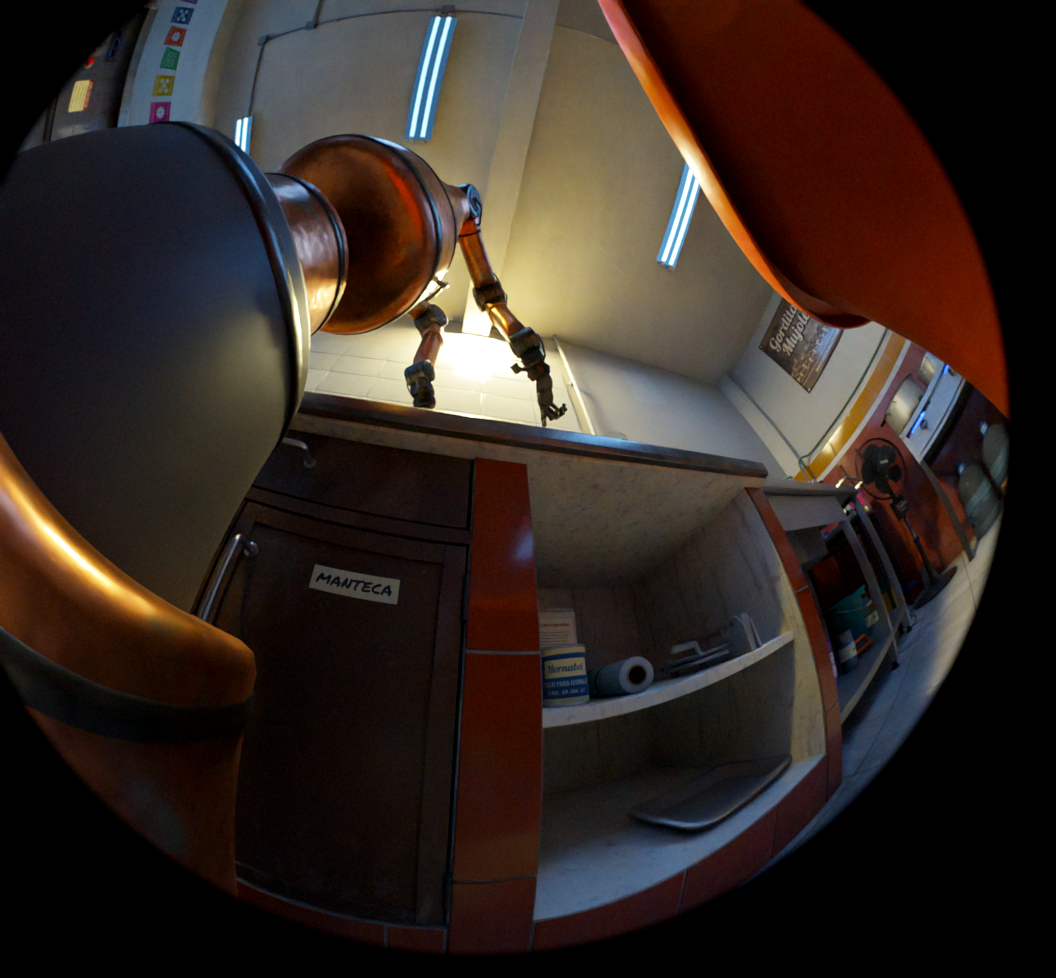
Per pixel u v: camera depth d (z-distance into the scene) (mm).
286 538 331
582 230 1960
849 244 66
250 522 328
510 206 1721
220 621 221
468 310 2247
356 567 328
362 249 395
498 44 979
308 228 203
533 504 583
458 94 1299
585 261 2123
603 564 785
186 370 77
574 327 2509
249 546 290
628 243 1977
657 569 814
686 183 1494
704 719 370
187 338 75
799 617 283
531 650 277
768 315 2060
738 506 559
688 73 71
